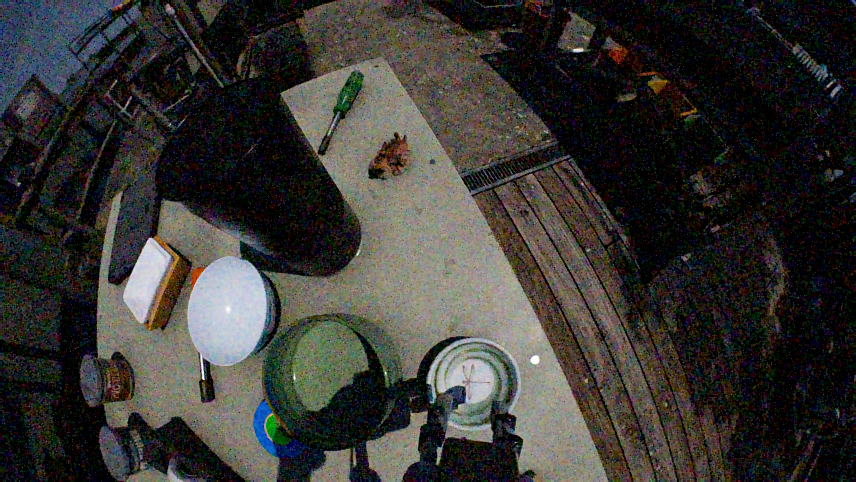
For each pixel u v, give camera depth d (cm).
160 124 117.6
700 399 76.4
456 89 164.6
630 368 90.3
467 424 20.0
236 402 22.1
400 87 41.0
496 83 167.2
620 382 88.4
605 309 103.0
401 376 21.5
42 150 78.6
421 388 23.2
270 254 19.2
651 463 68.3
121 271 26.9
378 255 29.0
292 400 19.6
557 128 148.1
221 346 21.8
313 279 28.1
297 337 22.1
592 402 86.5
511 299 26.5
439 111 155.5
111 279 26.2
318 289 27.6
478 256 28.6
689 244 104.6
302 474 19.1
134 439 14.7
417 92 164.4
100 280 28.3
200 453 17.3
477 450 7.9
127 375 20.7
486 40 195.7
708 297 98.1
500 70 174.4
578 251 115.2
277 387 18.4
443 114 154.2
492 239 29.3
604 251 114.4
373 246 29.5
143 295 25.0
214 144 15.8
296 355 22.8
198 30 109.0
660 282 105.3
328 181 20.0
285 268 28.8
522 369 23.4
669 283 104.5
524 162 138.3
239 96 14.5
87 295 55.1
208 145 15.3
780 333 75.3
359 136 36.6
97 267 120.3
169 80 104.6
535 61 168.1
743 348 80.6
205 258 29.6
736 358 79.5
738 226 70.2
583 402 87.1
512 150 140.9
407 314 26.3
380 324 26.0
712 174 133.3
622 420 80.7
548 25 136.5
